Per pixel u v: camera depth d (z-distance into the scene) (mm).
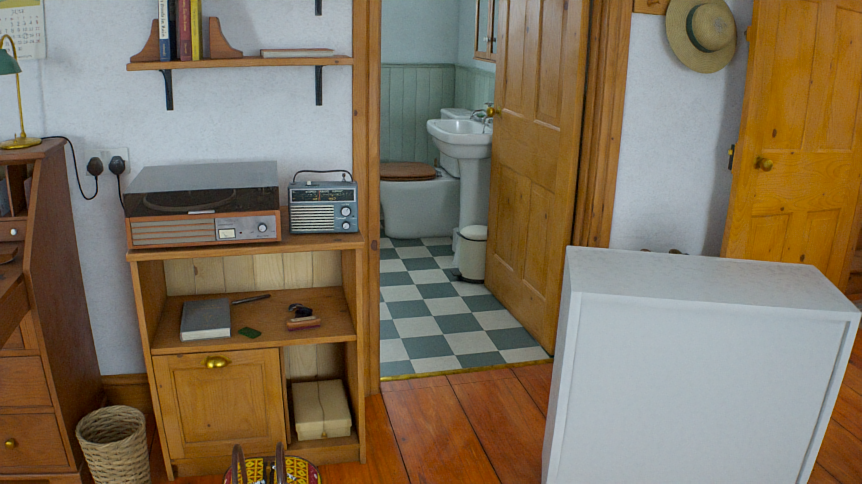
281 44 1975
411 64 4466
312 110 2068
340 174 2161
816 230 2590
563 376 1624
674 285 1596
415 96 4561
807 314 1465
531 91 2771
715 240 2648
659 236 2565
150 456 2014
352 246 1791
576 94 2409
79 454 1801
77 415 1832
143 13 1836
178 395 1829
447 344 2867
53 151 1738
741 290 1571
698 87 2389
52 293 1712
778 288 1587
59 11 1764
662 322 1553
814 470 1983
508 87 3006
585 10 2309
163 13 1694
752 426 1604
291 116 2058
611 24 2209
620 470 1710
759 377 1557
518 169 2967
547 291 2767
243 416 1898
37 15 1743
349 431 2059
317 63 1832
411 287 3467
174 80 1927
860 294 3480
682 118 2415
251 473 1560
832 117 2418
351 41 2026
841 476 1939
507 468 2055
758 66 2206
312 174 2137
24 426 1674
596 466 1717
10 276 1510
